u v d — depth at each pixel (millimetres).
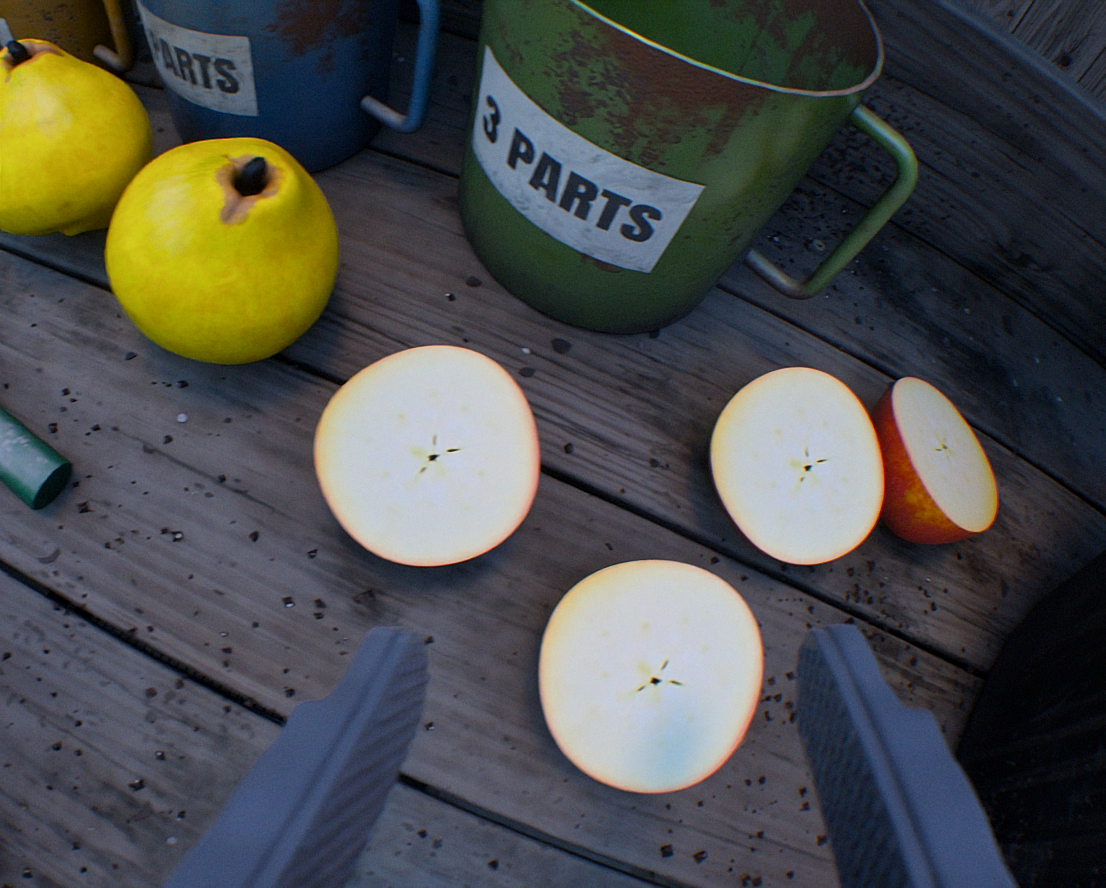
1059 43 534
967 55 213
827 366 285
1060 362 275
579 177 224
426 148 347
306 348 304
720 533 259
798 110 163
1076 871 104
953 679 220
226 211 224
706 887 205
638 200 217
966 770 190
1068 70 551
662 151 194
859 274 305
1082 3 464
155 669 255
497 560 262
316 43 265
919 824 62
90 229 311
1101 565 168
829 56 204
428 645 252
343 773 109
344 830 109
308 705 128
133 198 244
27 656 259
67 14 323
